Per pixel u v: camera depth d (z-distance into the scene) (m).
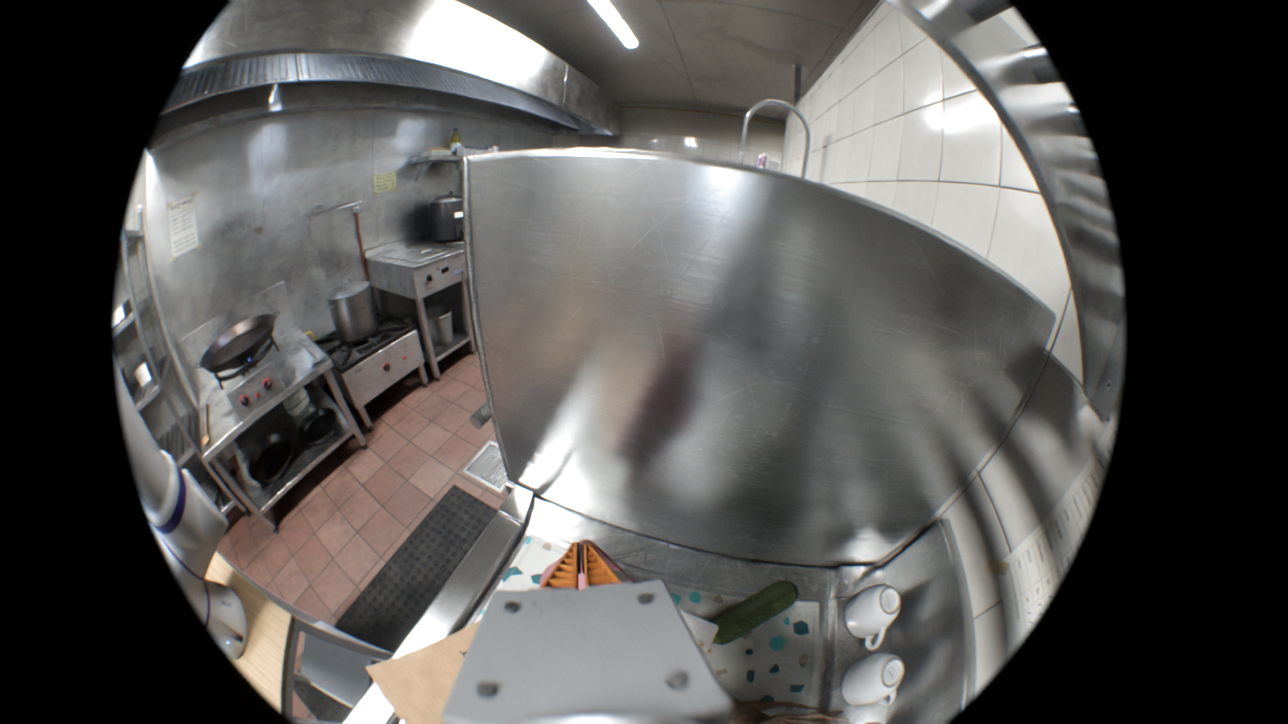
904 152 0.454
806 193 0.167
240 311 0.768
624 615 0.080
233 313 0.716
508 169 0.230
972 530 0.145
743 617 0.245
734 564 0.358
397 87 1.379
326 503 0.888
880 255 0.162
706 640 0.237
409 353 1.653
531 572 0.332
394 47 0.664
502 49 1.235
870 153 0.644
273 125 0.634
